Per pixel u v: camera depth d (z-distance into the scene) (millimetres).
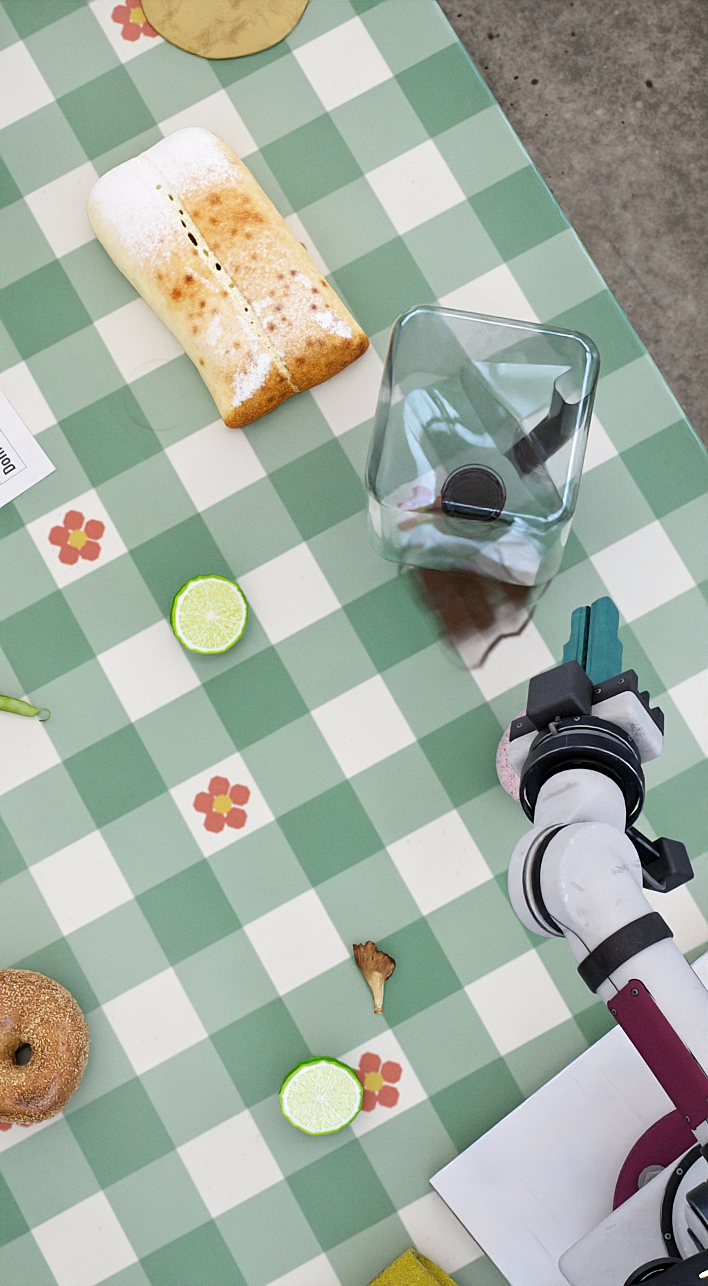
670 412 2129
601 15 2991
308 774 2092
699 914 2054
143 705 2110
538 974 2053
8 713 2115
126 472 2146
